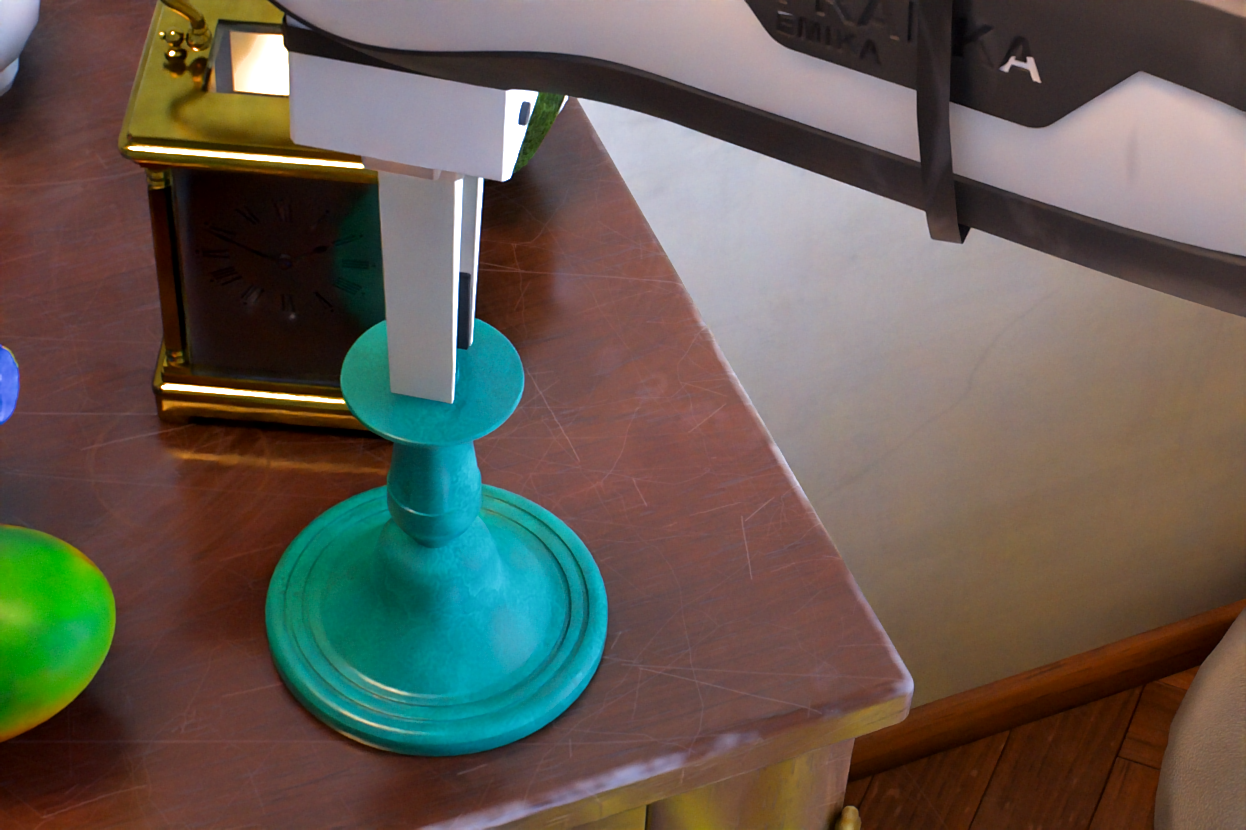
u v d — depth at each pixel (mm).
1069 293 1637
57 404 955
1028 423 1715
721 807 951
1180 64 420
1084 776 1926
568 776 886
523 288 1014
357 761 880
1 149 1027
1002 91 437
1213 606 1983
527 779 883
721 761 906
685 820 947
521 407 979
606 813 899
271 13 900
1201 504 1874
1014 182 451
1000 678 1925
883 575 1767
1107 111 431
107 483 936
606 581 936
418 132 701
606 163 1059
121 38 1071
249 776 871
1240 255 439
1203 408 1789
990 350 1643
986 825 1892
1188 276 447
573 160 1057
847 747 958
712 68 466
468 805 874
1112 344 1693
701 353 1005
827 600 942
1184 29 417
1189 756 1807
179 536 926
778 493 969
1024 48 432
